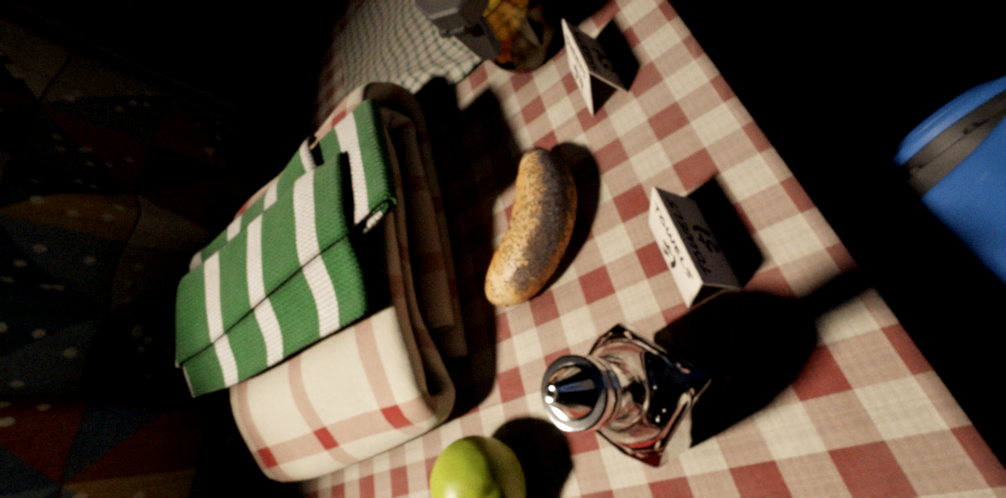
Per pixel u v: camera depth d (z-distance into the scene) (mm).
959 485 175
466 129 446
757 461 218
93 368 465
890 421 192
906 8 844
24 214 457
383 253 334
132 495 444
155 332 523
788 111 929
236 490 522
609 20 363
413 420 310
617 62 345
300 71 825
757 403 225
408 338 311
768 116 952
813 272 225
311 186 349
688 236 237
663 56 320
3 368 411
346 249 312
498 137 411
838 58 896
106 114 581
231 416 517
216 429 504
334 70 718
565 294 316
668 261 270
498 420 323
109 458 430
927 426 185
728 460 226
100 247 512
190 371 423
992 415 529
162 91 668
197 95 718
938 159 258
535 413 305
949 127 262
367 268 341
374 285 327
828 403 207
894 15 854
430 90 508
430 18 295
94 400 430
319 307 330
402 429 323
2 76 504
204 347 411
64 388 436
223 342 402
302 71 818
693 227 248
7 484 375
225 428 511
